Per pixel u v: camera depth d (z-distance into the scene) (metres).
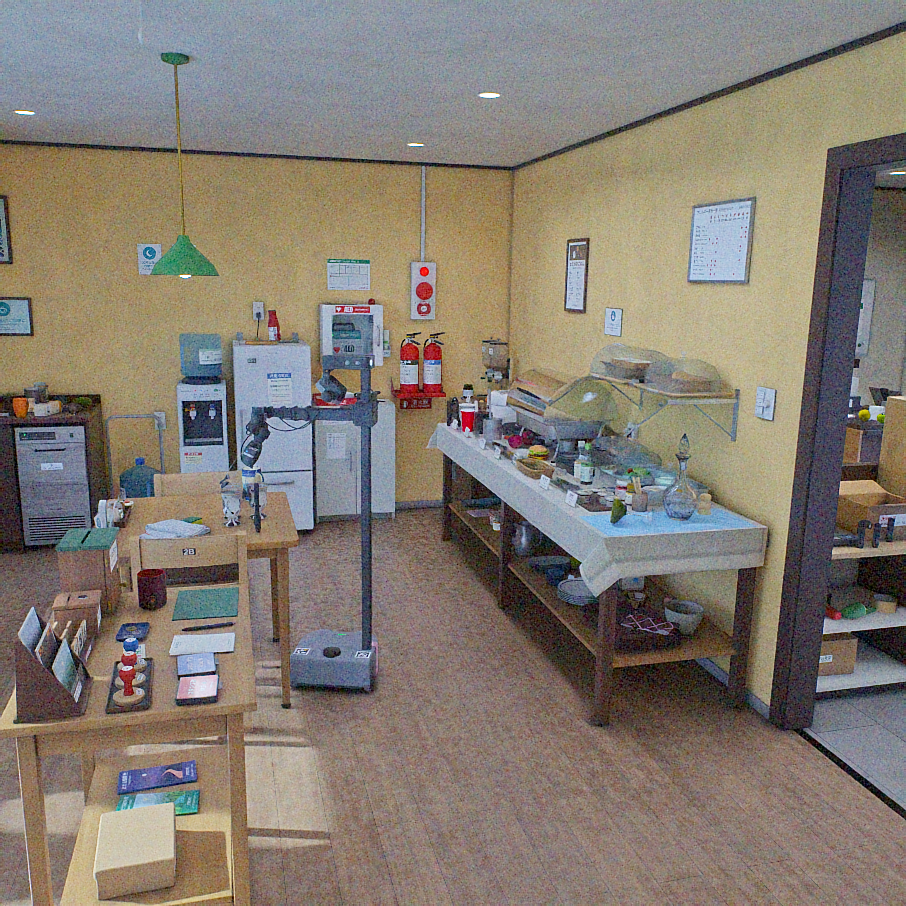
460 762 3.069
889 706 3.535
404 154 5.565
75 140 5.222
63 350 5.605
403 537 5.716
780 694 3.315
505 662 3.877
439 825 2.714
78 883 2.002
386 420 5.954
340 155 5.664
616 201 4.560
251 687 1.915
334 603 4.541
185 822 2.231
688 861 2.566
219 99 3.921
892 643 3.818
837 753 3.173
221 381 5.761
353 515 6.102
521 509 4.015
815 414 3.069
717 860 2.573
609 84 3.484
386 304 6.087
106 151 5.429
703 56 3.027
